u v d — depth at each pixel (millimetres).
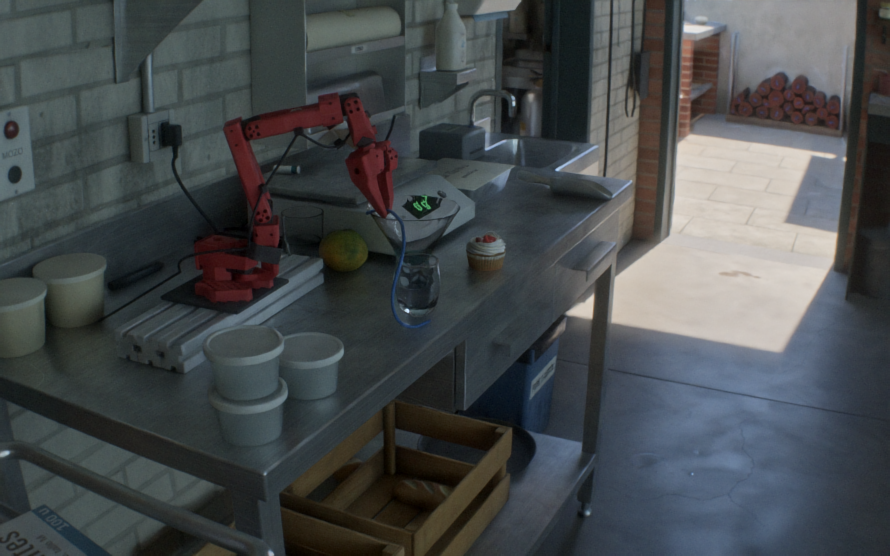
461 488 1849
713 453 2706
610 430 2855
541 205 1919
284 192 1620
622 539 2308
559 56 3695
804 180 5993
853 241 3806
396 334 1298
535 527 2035
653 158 4519
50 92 1319
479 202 1898
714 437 2798
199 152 1673
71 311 1286
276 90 1752
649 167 4544
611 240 2116
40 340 1221
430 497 2077
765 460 2654
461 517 2061
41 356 1202
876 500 2405
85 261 1324
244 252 1289
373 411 1153
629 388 3126
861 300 3893
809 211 5256
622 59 4077
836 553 2187
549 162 2718
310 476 1924
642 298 3913
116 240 1483
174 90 1581
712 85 8165
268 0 1698
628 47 4136
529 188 2047
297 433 1033
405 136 2334
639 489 2532
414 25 2328
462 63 2382
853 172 4075
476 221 1808
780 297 3928
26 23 1241
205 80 1649
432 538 1756
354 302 1408
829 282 4111
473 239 1561
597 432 2315
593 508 2449
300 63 1709
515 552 1946
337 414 1078
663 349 3424
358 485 2125
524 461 2299
